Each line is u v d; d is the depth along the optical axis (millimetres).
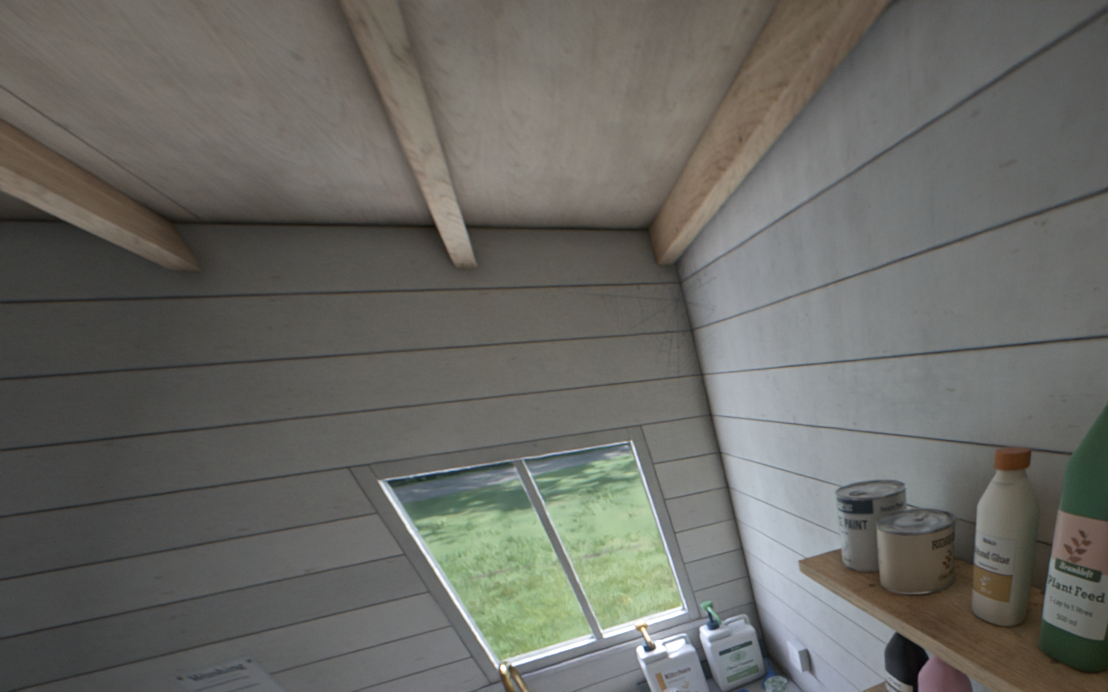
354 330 1062
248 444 1055
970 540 732
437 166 696
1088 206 439
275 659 1233
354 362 1082
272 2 505
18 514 951
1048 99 434
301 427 1084
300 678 1275
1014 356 557
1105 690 455
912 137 563
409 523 1281
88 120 627
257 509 1104
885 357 759
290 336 1020
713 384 1396
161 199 819
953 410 665
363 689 1357
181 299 933
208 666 1175
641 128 811
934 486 756
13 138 609
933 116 532
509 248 1129
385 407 1138
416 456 1203
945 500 746
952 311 606
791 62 611
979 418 632
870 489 740
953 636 565
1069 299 483
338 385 1085
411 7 532
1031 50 431
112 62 548
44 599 1005
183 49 544
